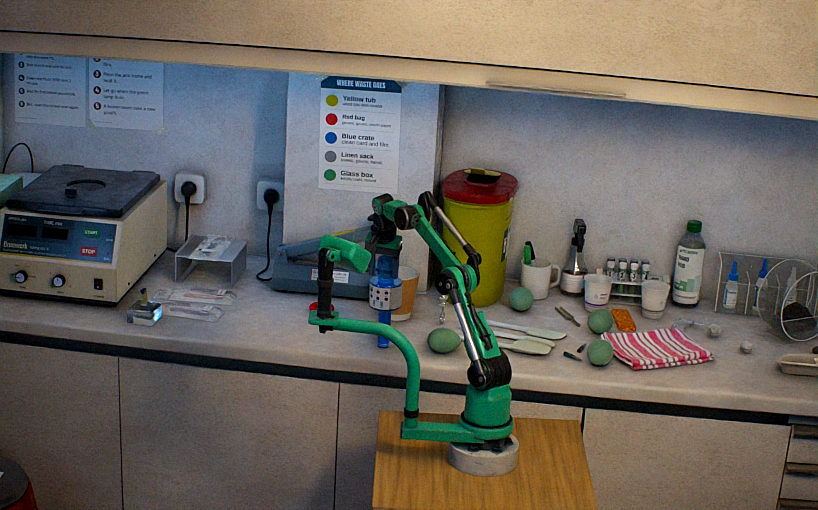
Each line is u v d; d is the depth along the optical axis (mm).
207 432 3438
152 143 3852
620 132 3666
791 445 3242
